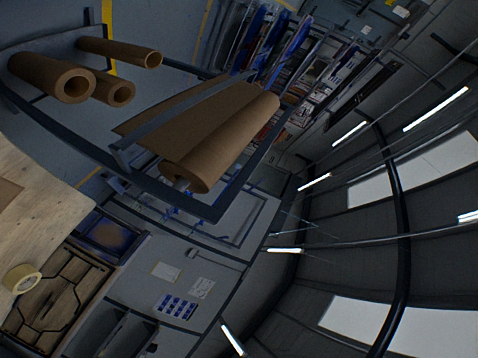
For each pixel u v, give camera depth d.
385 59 3.459
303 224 6.309
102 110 1.053
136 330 1.080
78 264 1.253
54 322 0.756
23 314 0.627
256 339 3.151
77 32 0.405
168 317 1.284
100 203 1.788
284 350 2.356
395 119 4.572
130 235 1.669
